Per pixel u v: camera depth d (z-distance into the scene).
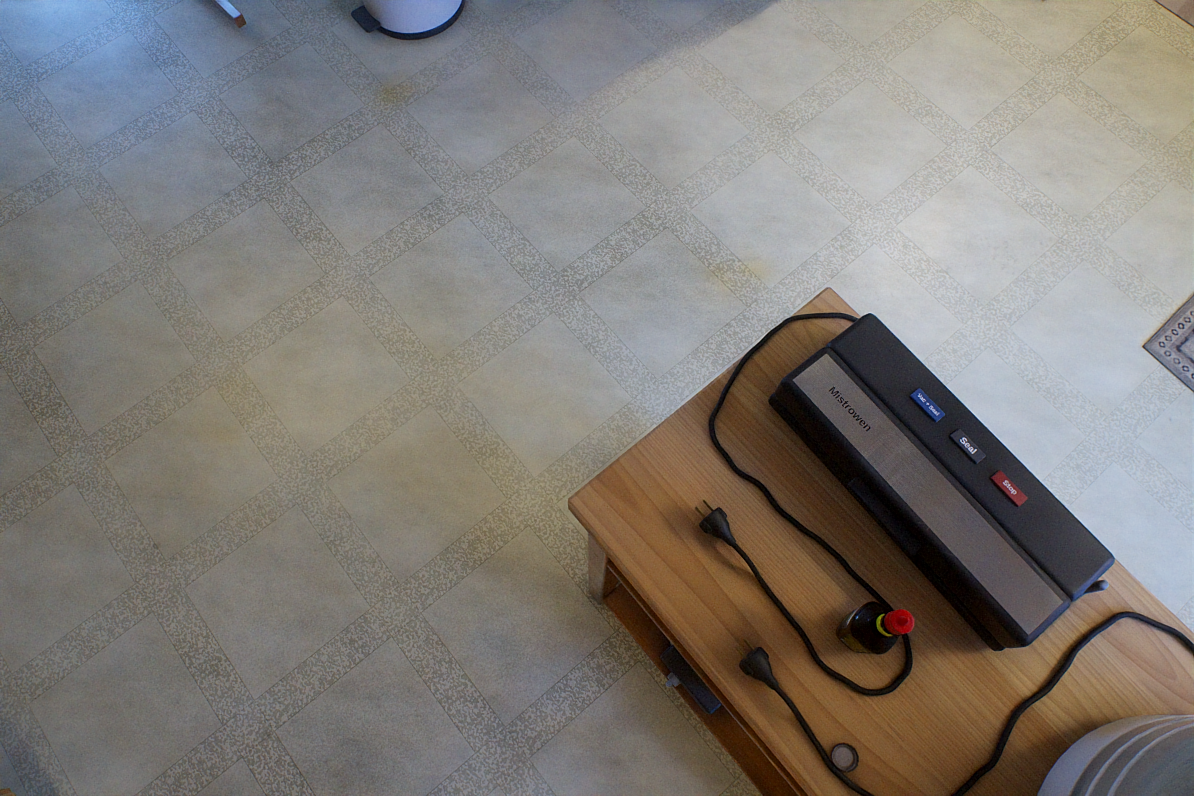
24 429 1.904
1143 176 2.112
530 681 1.689
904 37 2.289
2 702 1.687
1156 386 1.902
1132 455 1.842
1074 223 2.064
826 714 0.841
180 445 1.885
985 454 0.859
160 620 1.743
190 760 1.642
